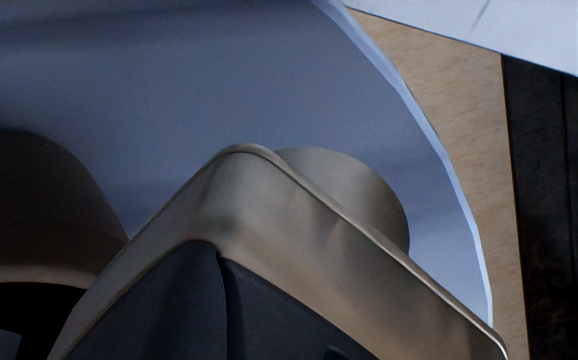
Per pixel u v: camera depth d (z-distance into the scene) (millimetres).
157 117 458
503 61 1373
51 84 442
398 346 95
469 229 517
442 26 654
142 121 457
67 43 434
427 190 501
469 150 1434
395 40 1331
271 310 87
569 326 1630
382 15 643
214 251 89
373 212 117
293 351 86
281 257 93
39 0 422
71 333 102
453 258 524
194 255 89
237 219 93
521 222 1511
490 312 549
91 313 100
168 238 95
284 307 89
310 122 472
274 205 98
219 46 446
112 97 449
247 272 89
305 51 453
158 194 477
